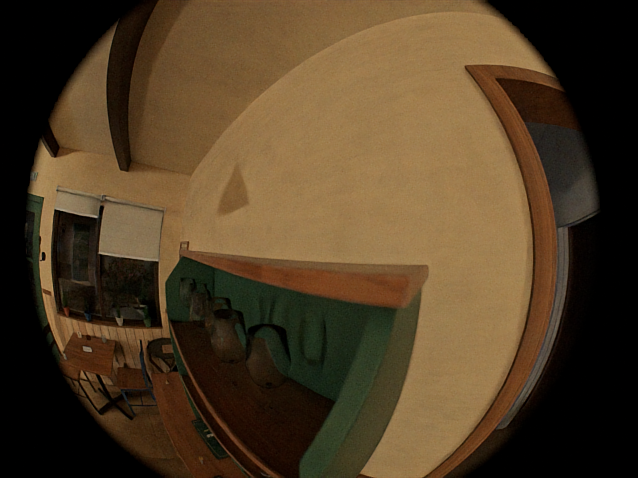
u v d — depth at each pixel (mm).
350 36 421
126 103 466
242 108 897
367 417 82
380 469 133
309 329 342
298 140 498
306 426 190
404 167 290
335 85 432
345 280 122
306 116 494
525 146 118
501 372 105
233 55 498
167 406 409
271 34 416
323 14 318
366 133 350
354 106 378
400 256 280
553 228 85
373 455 176
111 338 783
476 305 181
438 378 185
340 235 364
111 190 1014
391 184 305
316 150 442
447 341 198
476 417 88
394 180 302
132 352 954
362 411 72
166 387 565
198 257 369
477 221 199
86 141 502
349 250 346
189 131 1025
